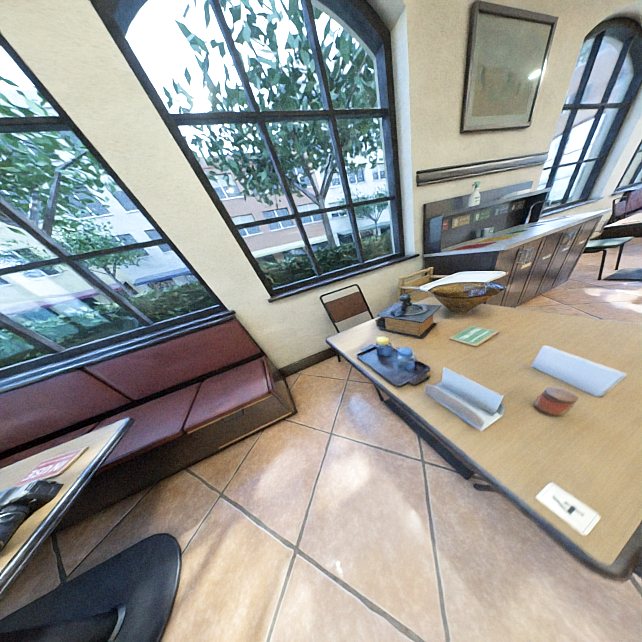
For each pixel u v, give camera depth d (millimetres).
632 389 322
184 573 603
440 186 1290
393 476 710
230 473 874
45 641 426
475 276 1123
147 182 732
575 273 2004
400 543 553
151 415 923
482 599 443
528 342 488
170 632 505
